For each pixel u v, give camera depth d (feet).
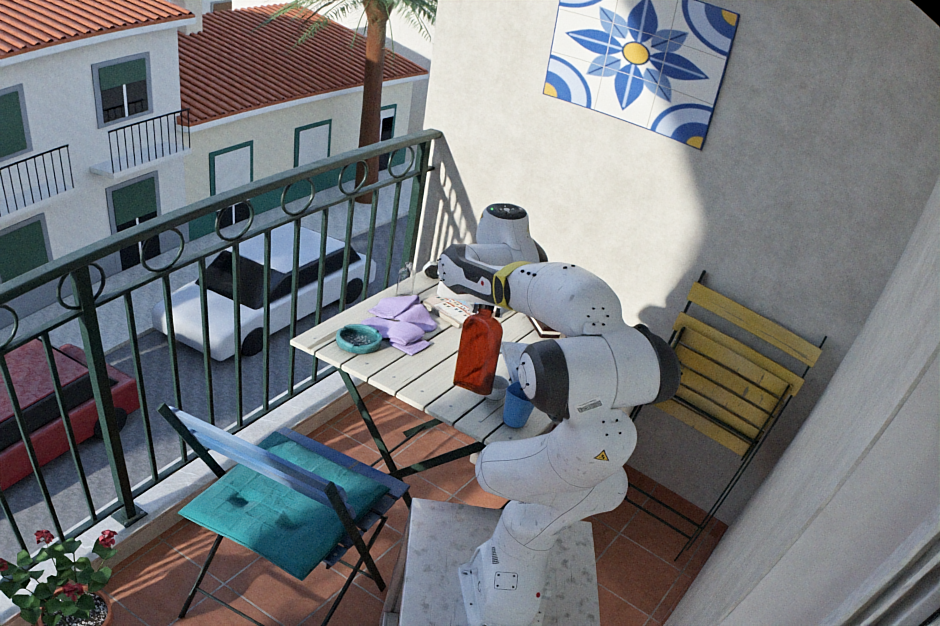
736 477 6.974
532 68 5.311
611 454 3.113
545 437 3.634
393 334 5.791
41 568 6.882
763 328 5.547
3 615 6.562
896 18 2.726
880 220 4.136
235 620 6.983
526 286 3.302
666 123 4.891
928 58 2.793
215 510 5.619
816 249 4.767
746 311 5.575
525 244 3.817
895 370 2.309
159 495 7.433
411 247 7.623
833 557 2.543
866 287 4.638
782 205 4.720
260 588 7.202
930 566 2.057
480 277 3.573
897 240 4.135
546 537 4.273
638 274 6.252
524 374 3.056
